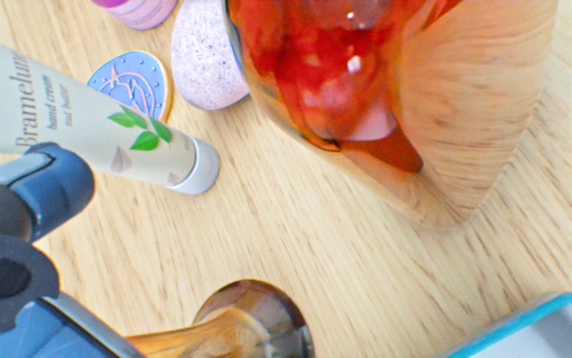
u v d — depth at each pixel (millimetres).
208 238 277
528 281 199
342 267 235
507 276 202
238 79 250
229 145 285
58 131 192
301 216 252
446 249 215
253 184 271
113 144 212
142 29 338
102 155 208
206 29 236
